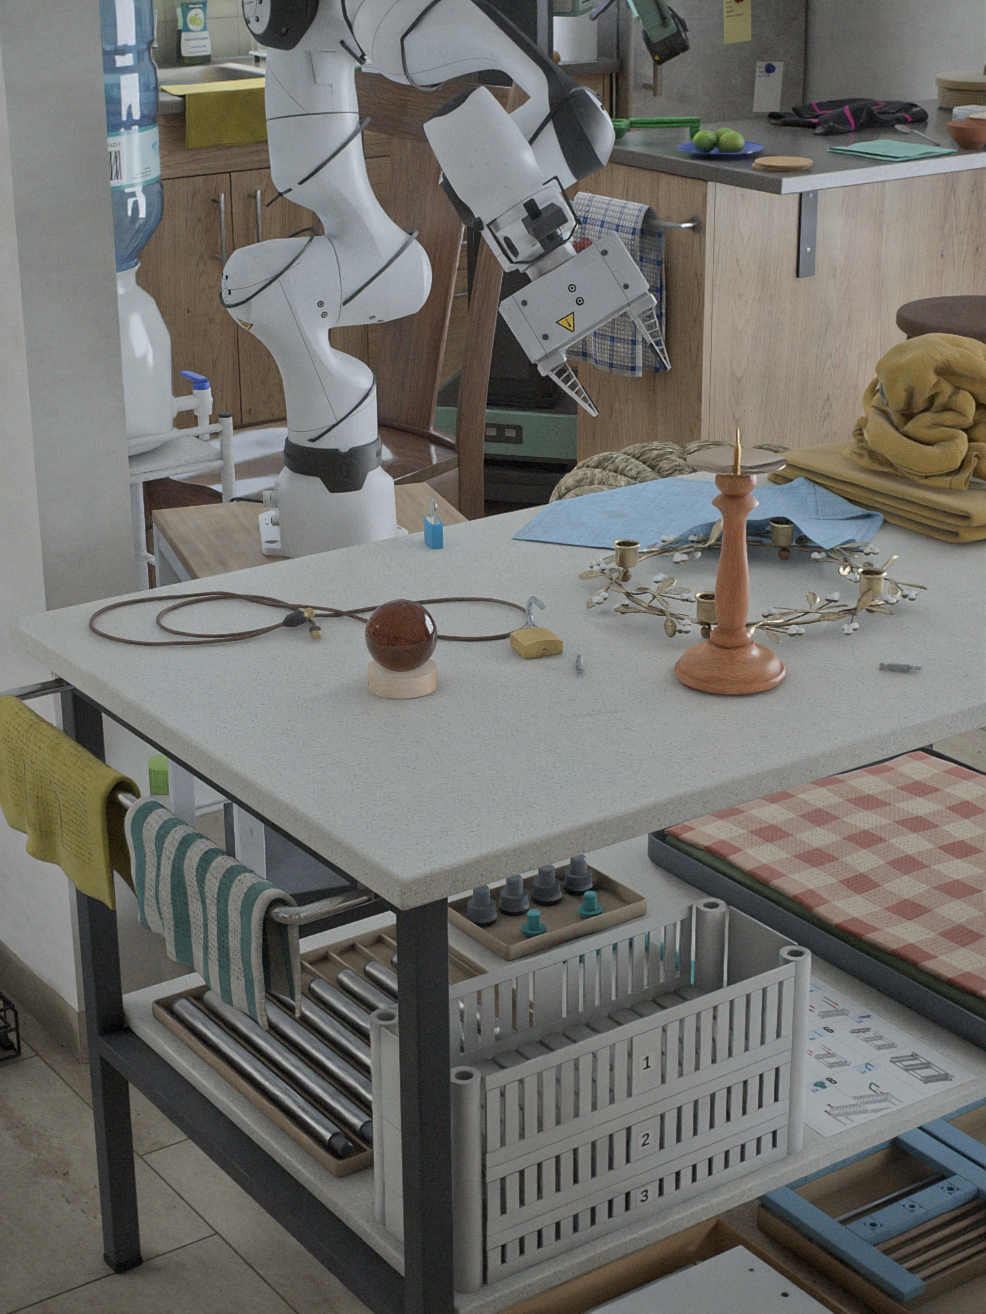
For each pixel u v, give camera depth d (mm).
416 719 2063
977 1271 2532
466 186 2312
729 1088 2207
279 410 5416
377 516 2857
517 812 1874
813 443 4438
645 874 2761
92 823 2054
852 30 5811
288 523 2845
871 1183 2707
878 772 2940
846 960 2519
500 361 5118
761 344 4287
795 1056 2158
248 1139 2259
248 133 5106
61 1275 2556
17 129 2569
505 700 2104
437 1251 1943
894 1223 2565
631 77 5643
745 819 2811
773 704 2090
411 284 2769
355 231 2737
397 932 1854
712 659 2126
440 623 2298
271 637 2264
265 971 1893
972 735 3983
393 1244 2065
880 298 4430
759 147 4190
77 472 2733
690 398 4267
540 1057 1964
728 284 4199
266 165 5212
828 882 2651
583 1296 2472
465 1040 2110
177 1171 2746
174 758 2143
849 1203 2669
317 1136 2207
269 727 2047
